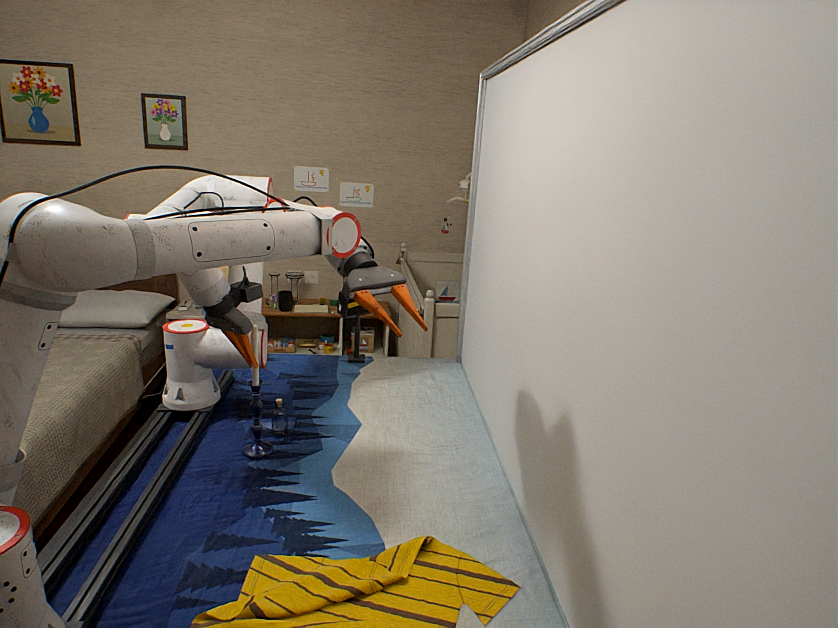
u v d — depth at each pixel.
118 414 2.519
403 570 0.980
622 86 0.767
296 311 3.237
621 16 0.776
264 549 1.009
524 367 1.200
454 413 1.596
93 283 0.676
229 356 1.412
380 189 3.412
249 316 1.432
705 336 0.560
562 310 0.979
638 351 0.698
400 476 1.269
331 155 3.308
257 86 3.133
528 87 1.243
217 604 0.880
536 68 1.186
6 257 0.653
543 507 1.039
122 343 2.703
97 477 2.570
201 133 3.167
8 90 2.941
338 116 3.246
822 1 0.418
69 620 0.796
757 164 0.490
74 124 3.039
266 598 0.881
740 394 0.503
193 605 0.874
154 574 0.929
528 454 1.147
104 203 3.208
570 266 0.947
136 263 0.688
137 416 3.086
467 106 3.331
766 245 0.476
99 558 0.953
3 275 0.654
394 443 1.410
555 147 1.045
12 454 0.754
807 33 0.434
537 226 1.143
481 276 1.693
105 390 2.400
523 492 1.171
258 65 3.100
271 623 0.835
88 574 0.916
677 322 0.612
